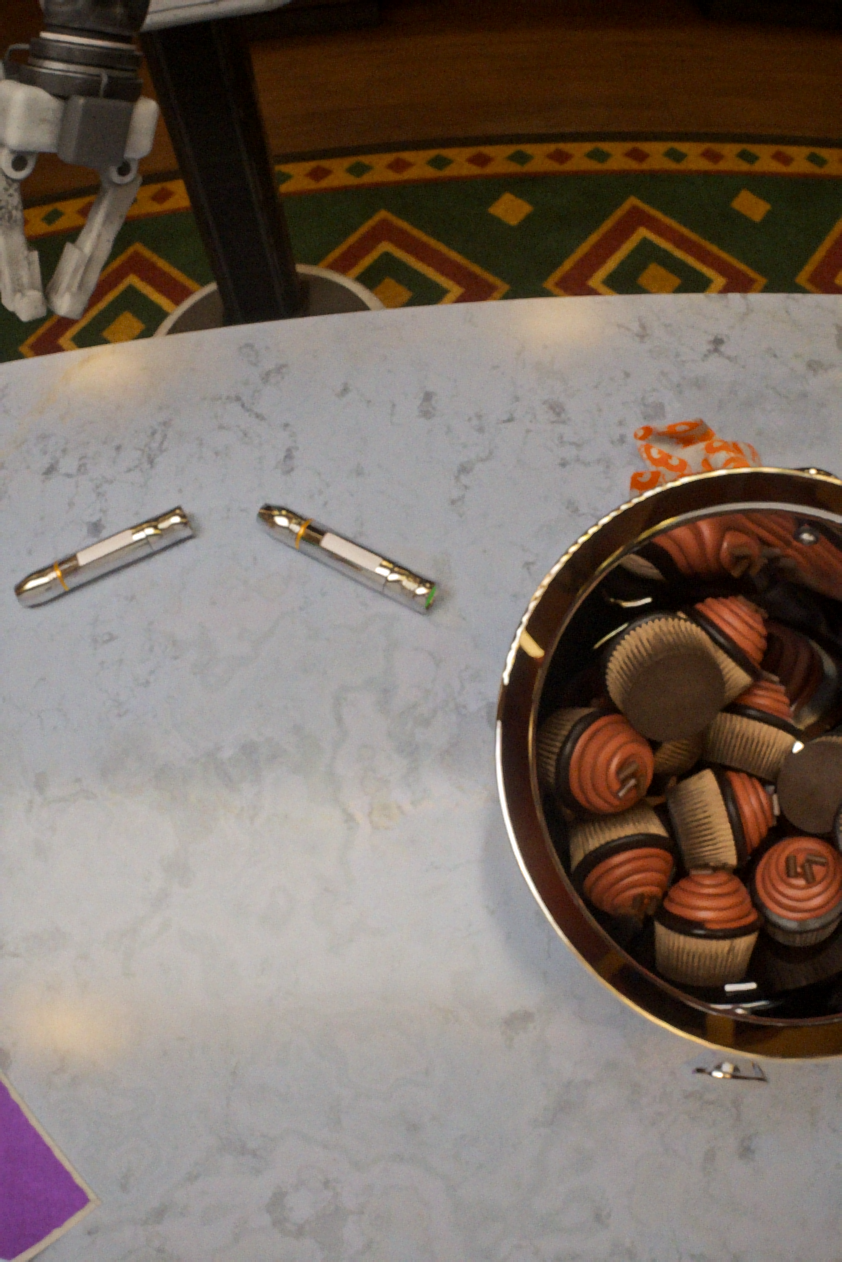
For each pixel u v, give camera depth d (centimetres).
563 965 53.7
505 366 69.8
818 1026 35.2
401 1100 51.1
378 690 60.6
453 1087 51.3
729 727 52.8
